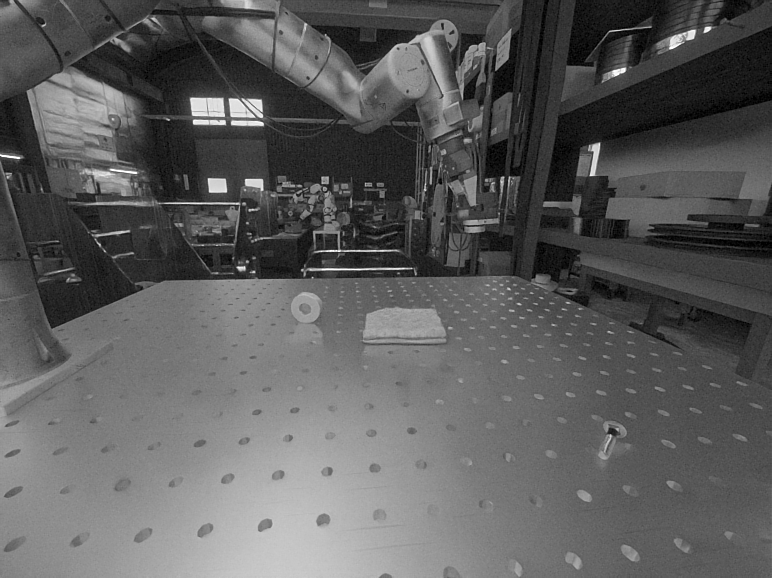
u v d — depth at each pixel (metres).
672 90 0.931
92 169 9.424
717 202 0.942
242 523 0.264
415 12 7.312
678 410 0.416
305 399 0.433
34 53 0.363
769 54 0.694
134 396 0.434
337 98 0.644
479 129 1.840
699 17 0.720
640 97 0.998
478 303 0.861
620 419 0.398
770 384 1.954
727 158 1.092
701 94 0.957
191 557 0.237
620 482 0.307
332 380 0.481
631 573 0.229
